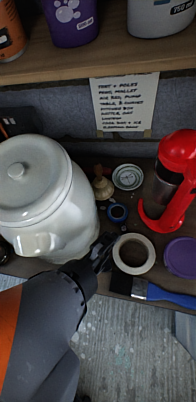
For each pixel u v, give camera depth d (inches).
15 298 11.13
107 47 12.59
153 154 28.52
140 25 11.54
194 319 30.28
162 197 20.26
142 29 11.64
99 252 15.22
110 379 48.43
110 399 47.12
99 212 27.64
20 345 9.19
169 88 19.46
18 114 24.72
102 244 16.01
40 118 26.47
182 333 39.70
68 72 12.86
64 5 11.35
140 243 24.83
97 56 12.49
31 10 15.96
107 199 28.07
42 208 14.58
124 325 51.77
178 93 19.74
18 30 13.54
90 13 11.84
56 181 14.90
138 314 51.95
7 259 27.69
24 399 8.51
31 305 10.88
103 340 51.63
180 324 42.31
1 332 9.37
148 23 11.27
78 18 11.86
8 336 9.29
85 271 14.93
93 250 15.47
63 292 12.45
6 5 12.29
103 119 24.42
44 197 14.63
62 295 12.28
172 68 11.44
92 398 47.93
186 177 14.98
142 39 12.11
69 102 23.26
